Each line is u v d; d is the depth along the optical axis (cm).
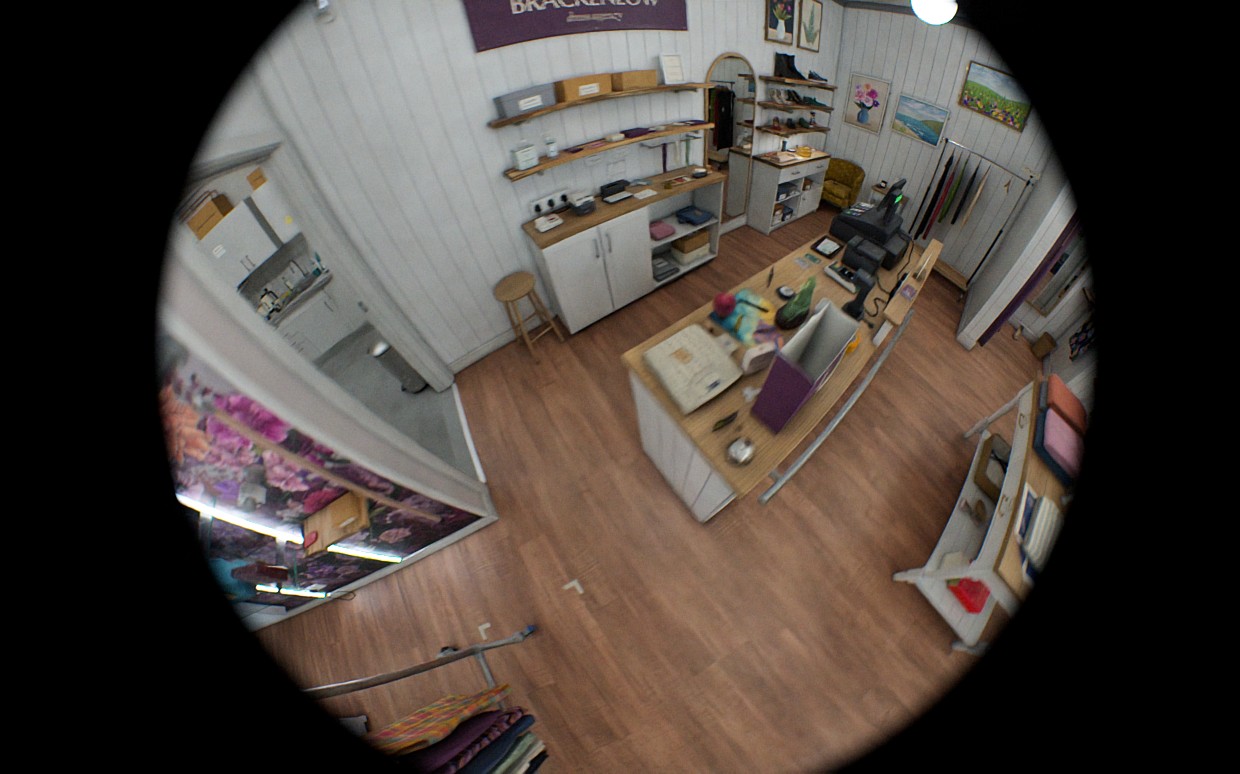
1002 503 60.7
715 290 255.2
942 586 74.7
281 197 78.8
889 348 123.3
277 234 170.8
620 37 130.8
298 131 72.4
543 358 228.5
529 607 120.2
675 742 68.1
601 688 90.7
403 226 140.9
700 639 103.6
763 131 241.7
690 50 155.4
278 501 56.4
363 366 250.3
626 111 170.8
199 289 27.6
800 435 78.7
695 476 103.5
